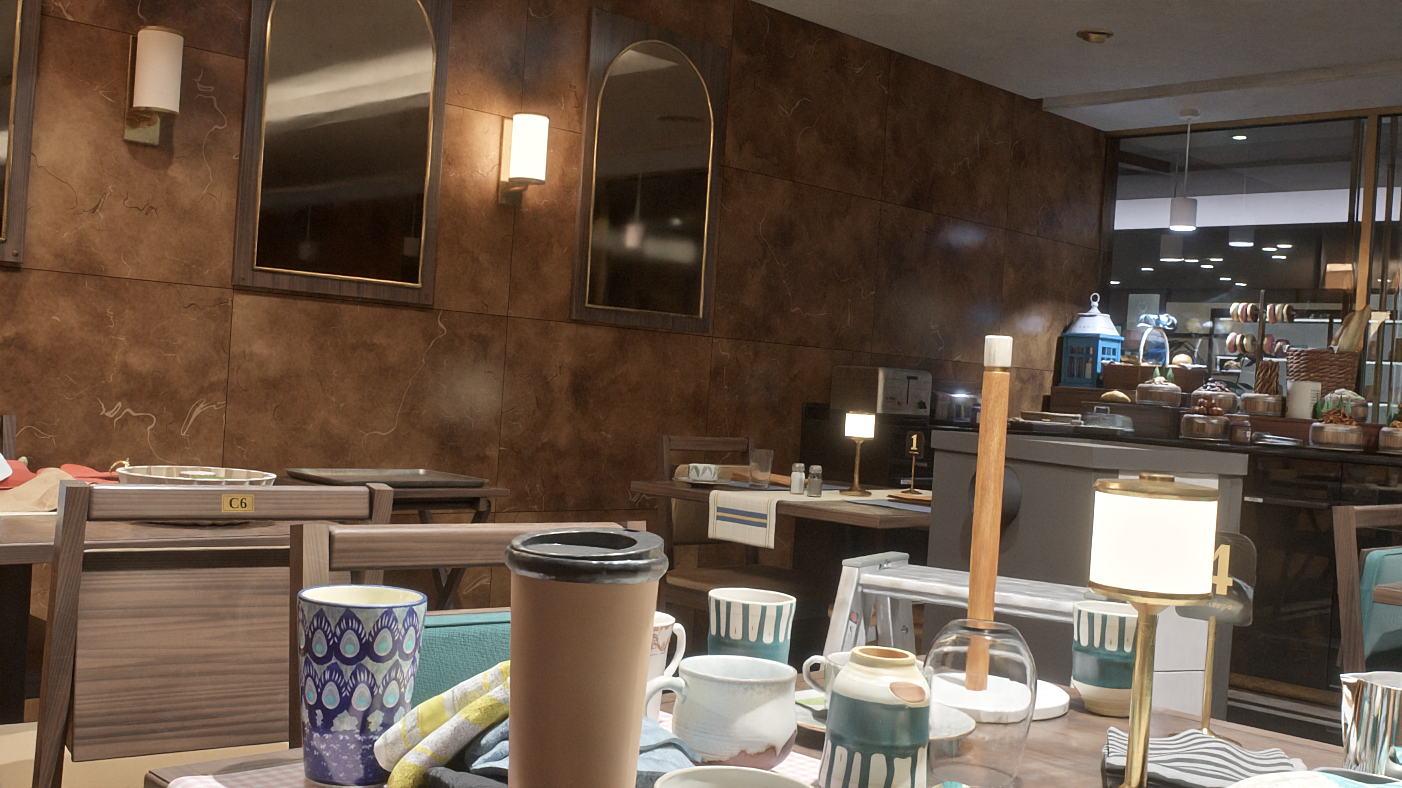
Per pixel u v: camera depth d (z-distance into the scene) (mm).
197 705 1738
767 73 5076
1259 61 5360
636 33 4595
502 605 4355
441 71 4074
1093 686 1320
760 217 5088
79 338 3407
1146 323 6340
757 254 5087
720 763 994
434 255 4090
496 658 1427
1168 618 2728
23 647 2406
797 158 5213
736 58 4960
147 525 2282
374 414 4000
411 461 4096
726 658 1073
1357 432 5159
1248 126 6272
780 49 5118
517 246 4327
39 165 3320
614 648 709
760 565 4456
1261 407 5645
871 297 5562
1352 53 5149
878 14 5070
